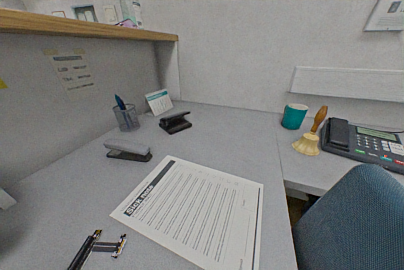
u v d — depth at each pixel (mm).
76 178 375
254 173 395
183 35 737
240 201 322
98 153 463
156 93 721
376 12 476
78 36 427
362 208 182
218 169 406
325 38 566
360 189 190
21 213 296
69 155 453
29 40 365
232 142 522
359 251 172
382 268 148
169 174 388
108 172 394
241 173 394
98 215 293
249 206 312
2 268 223
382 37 516
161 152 470
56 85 431
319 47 586
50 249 244
